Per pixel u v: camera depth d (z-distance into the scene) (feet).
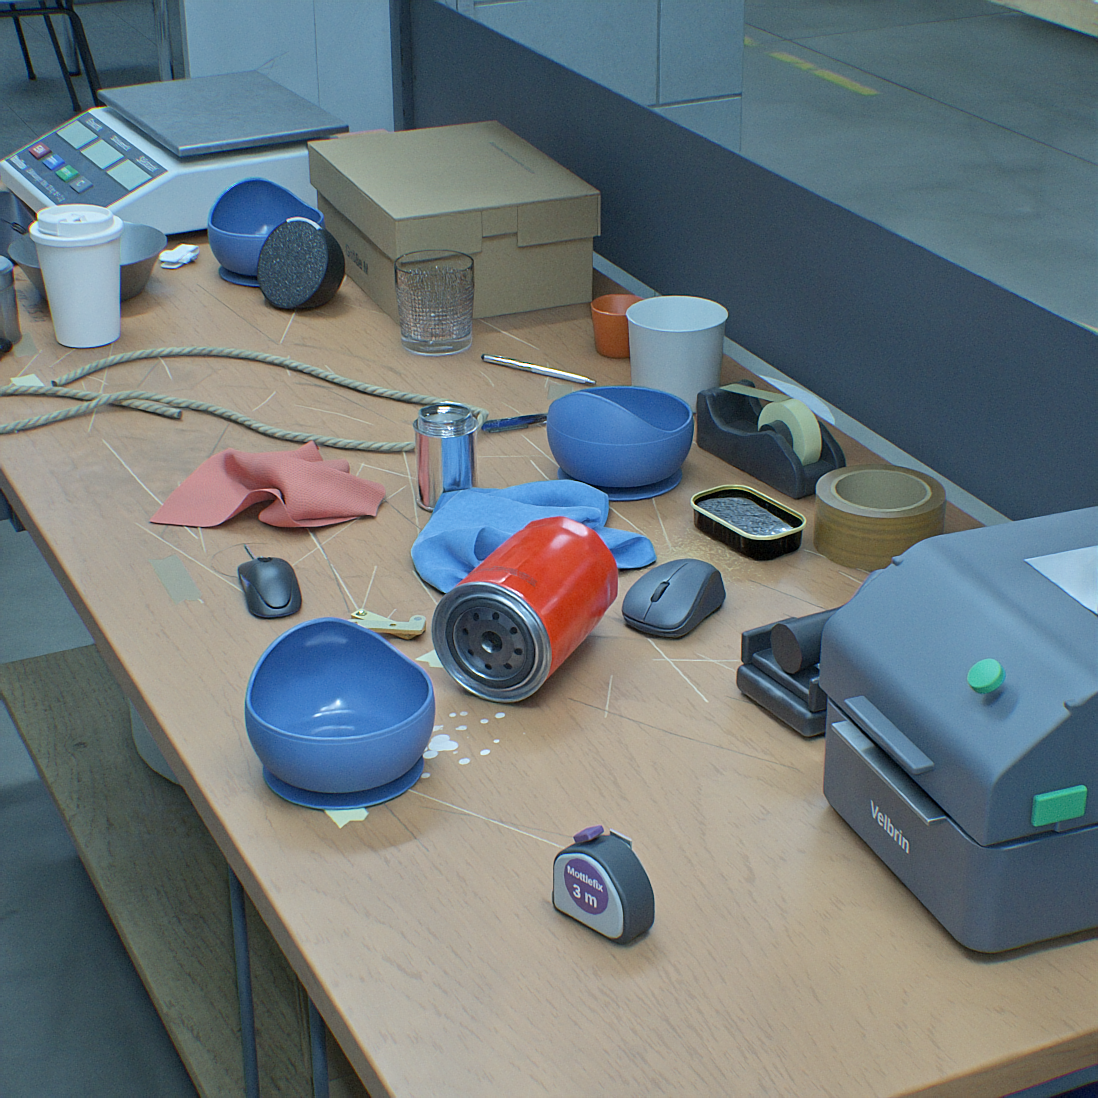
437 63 9.460
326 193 8.210
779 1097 4.072
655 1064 4.158
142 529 6.259
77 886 9.713
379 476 6.576
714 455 6.698
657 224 7.885
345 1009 4.311
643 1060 4.168
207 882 8.463
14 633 11.819
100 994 9.028
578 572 5.416
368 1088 4.222
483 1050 4.197
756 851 4.790
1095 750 4.278
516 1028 4.256
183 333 7.668
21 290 8.076
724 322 6.944
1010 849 4.305
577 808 4.948
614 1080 4.117
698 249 7.640
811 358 7.087
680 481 6.529
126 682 5.574
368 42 15.402
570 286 7.867
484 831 4.867
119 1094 8.475
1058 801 4.271
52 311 7.521
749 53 23.237
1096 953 4.458
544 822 4.898
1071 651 4.331
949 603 4.597
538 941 4.505
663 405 6.635
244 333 7.664
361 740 4.840
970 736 4.316
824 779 4.906
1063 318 5.860
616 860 4.454
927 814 4.409
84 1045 8.739
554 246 7.777
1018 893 4.362
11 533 12.924
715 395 6.667
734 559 6.063
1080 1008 4.301
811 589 5.899
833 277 6.869
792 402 6.452
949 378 6.398
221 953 8.060
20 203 8.336
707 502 6.248
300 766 4.870
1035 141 20.170
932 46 23.446
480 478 6.558
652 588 5.694
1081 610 4.480
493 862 4.759
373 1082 4.181
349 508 6.278
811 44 23.571
